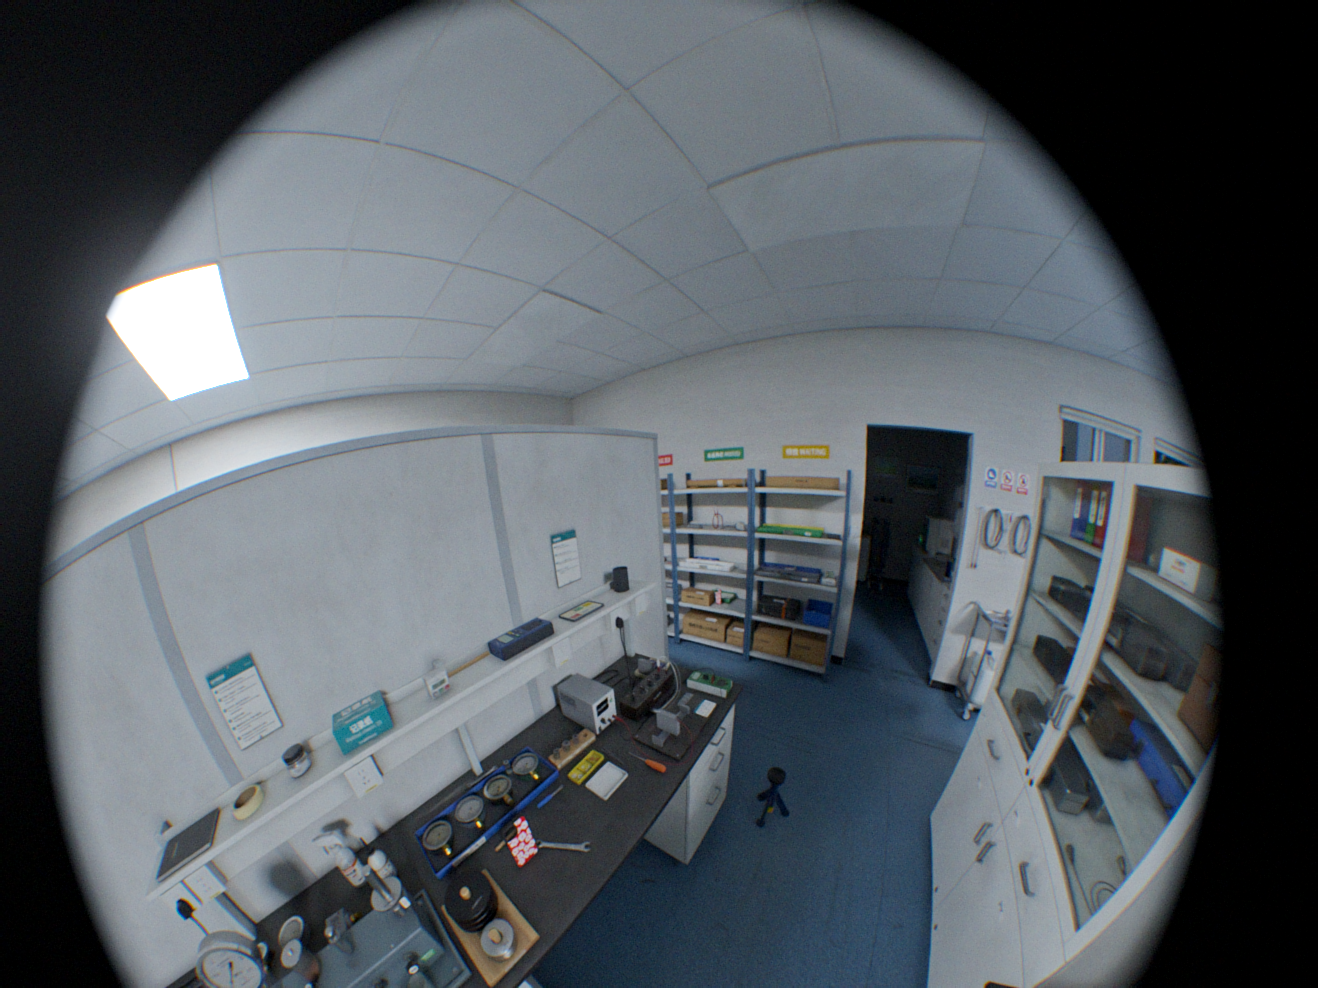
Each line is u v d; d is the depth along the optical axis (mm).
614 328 2215
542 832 932
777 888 1374
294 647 637
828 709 2517
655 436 1809
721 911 1331
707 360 2843
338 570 717
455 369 2342
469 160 530
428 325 1535
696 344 2623
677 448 3456
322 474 624
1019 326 896
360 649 804
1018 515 1517
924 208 539
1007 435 1387
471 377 2629
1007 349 1116
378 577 821
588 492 1478
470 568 1079
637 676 1702
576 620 1279
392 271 936
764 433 2803
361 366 1651
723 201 869
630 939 1266
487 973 547
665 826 1492
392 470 789
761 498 3028
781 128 451
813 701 2644
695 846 1543
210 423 1038
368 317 1178
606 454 1524
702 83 335
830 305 1647
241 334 661
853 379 2095
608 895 1474
